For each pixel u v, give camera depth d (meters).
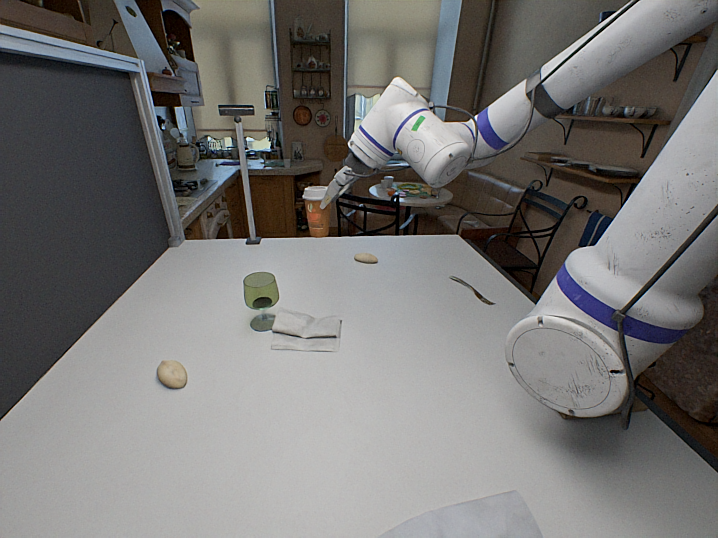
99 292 0.853
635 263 0.356
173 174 2.639
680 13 0.372
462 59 3.126
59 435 0.547
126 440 0.543
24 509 0.443
